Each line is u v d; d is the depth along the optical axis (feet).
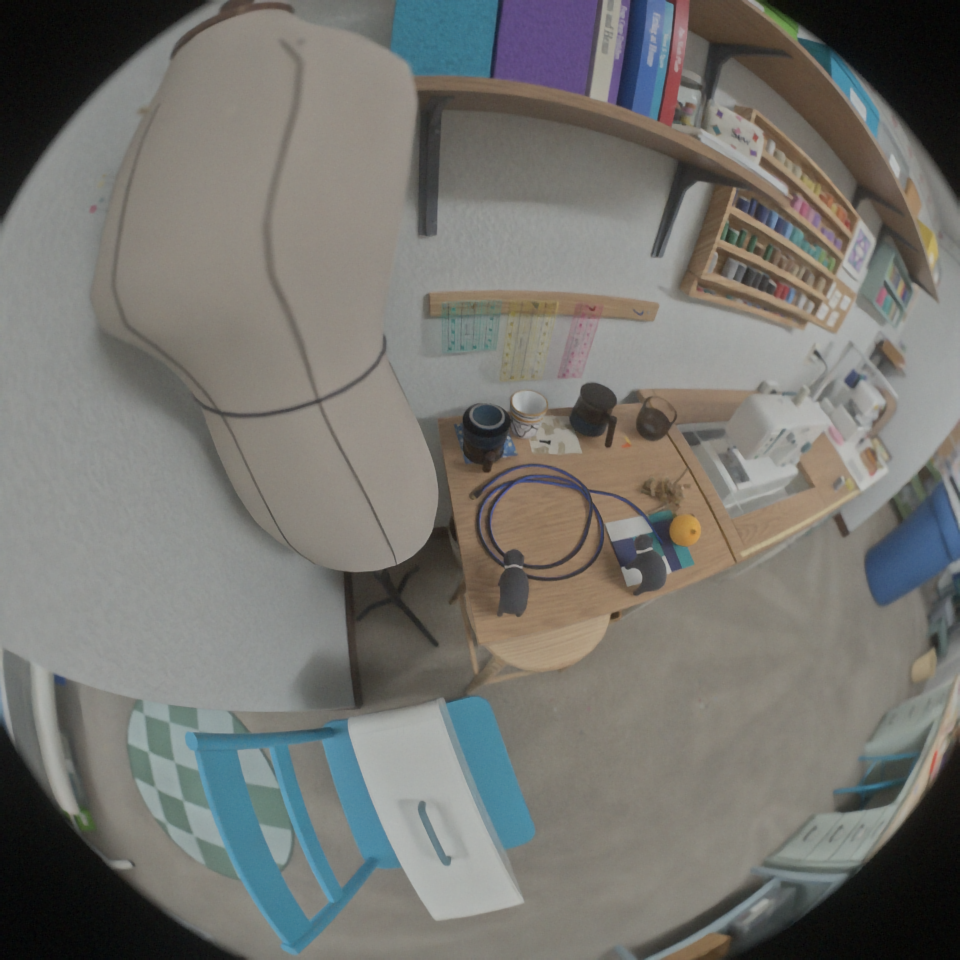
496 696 3.436
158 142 0.180
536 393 2.320
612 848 2.110
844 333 2.660
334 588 3.415
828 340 2.761
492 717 2.128
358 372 0.913
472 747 1.973
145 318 0.374
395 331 2.094
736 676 3.483
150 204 0.254
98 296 0.326
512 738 3.129
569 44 0.438
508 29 0.389
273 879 0.458
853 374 2.754
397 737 1.329
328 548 1.337
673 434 2.638
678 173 1.342
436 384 2.544
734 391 3.214
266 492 1.099
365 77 0.276
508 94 0.622
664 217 1.625
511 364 2.410
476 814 1.098
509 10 0.308
